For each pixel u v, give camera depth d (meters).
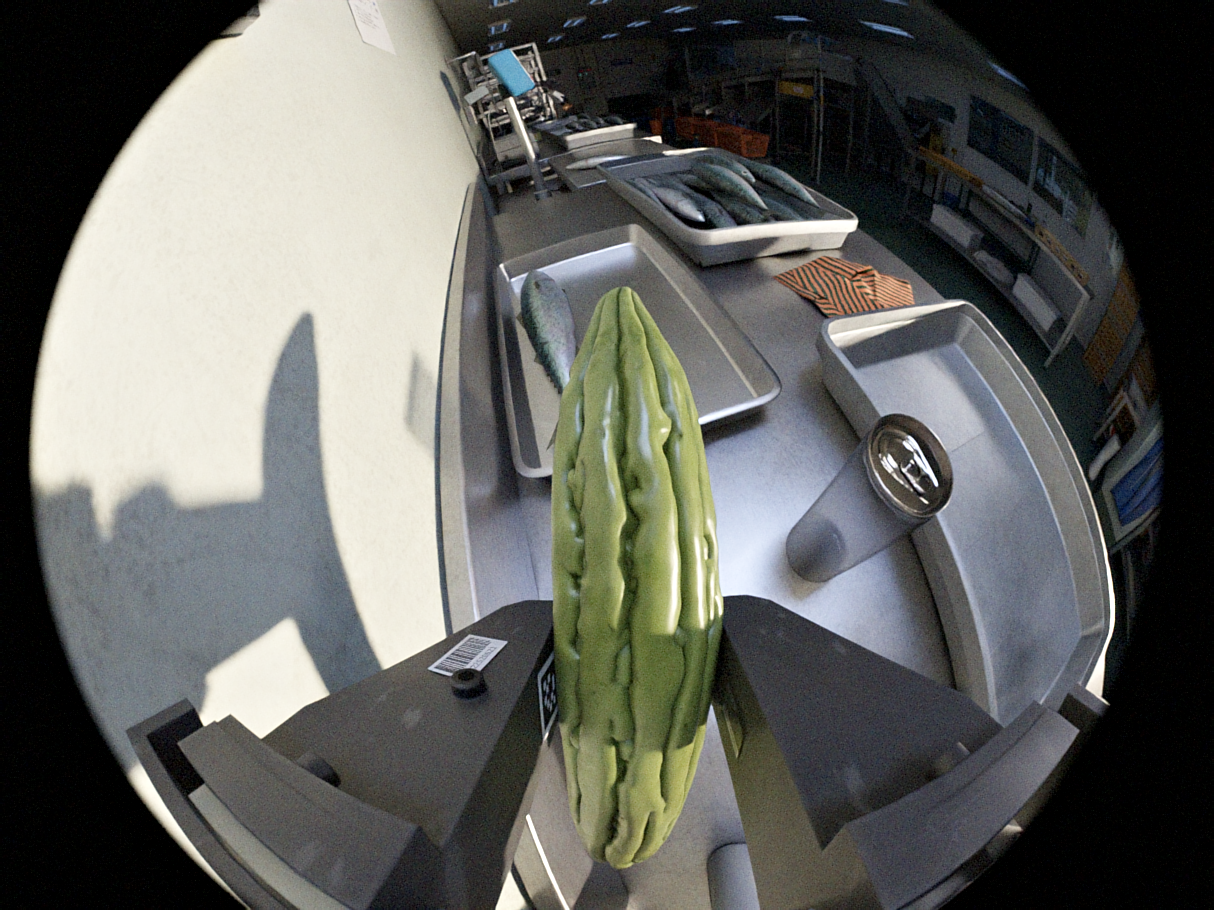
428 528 0.203
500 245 0.671
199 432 0.061
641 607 0.057
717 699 0.066
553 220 0.690
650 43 4.791
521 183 2.661
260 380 0.094
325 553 0.112
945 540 0.175
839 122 3.150
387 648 0.125
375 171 0.210
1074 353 0.897
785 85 1.918
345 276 0.165
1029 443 0.219
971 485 0.243
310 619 0.091
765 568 0.270
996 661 0.144
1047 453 0.186
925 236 1.892
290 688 0.067
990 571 0.193
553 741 0.192
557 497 0.069
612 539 0.060
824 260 0.448
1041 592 0.144
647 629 0.056
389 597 0.142
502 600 0.218
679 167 0.734
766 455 0.321
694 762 0.062
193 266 0.051
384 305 0.213
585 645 0.059
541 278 0.475
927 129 1.536
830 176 2.702
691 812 0.177
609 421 0.065
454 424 0.252
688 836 0.164
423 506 0.205
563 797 0.160
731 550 0.285
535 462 0.357
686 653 0.060
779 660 0.052
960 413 0.284
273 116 0.065
